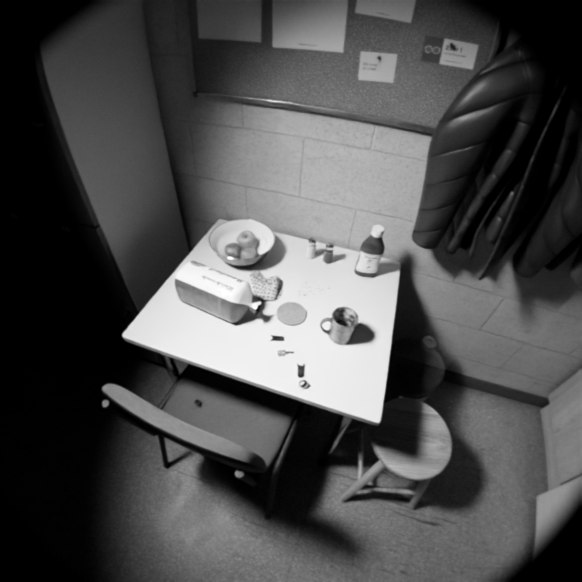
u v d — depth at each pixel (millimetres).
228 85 965
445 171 792
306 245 1275
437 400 1617
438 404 1602
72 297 1351
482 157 738
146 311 1011
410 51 750
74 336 1786
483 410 1581
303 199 1200
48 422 1435
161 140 1153
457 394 1643
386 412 1106
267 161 1135
